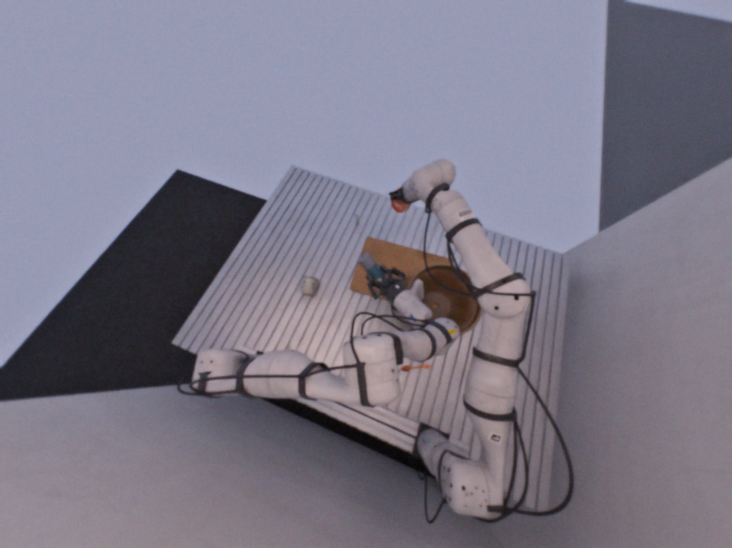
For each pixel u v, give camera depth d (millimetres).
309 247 1086
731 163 695
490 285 440
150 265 1941
